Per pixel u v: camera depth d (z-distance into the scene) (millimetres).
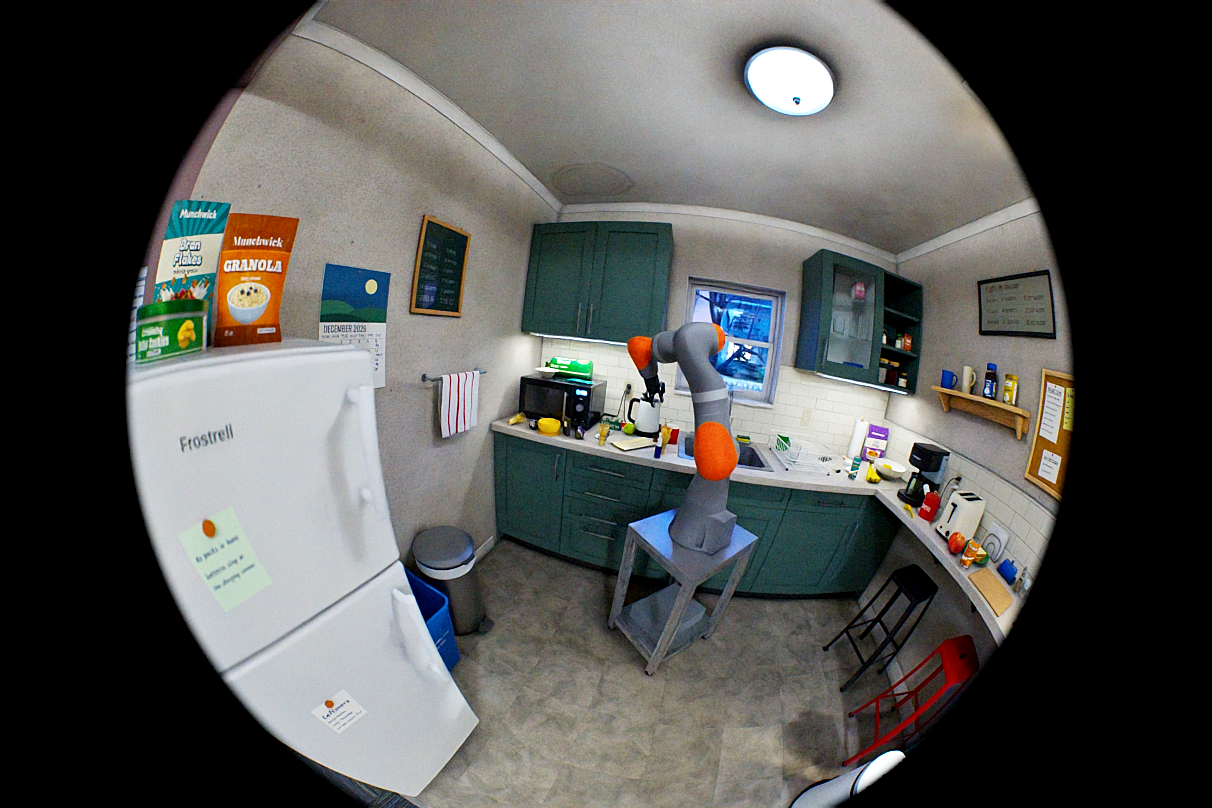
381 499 305
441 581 932
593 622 1261
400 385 982
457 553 1003
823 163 810
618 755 497
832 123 546
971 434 579
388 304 862
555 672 918
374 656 271
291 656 108
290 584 168
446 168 917
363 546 314
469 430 1455
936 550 465
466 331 1324
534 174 1462
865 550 1104
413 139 700
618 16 362
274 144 214
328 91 266
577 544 1636
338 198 532
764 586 1322
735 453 921
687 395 1890
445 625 792
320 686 124
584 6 323
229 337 202
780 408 1716
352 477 307
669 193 1560
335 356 273
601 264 1615
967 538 376
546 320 1766
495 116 884
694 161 1157
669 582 1407
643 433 1717
